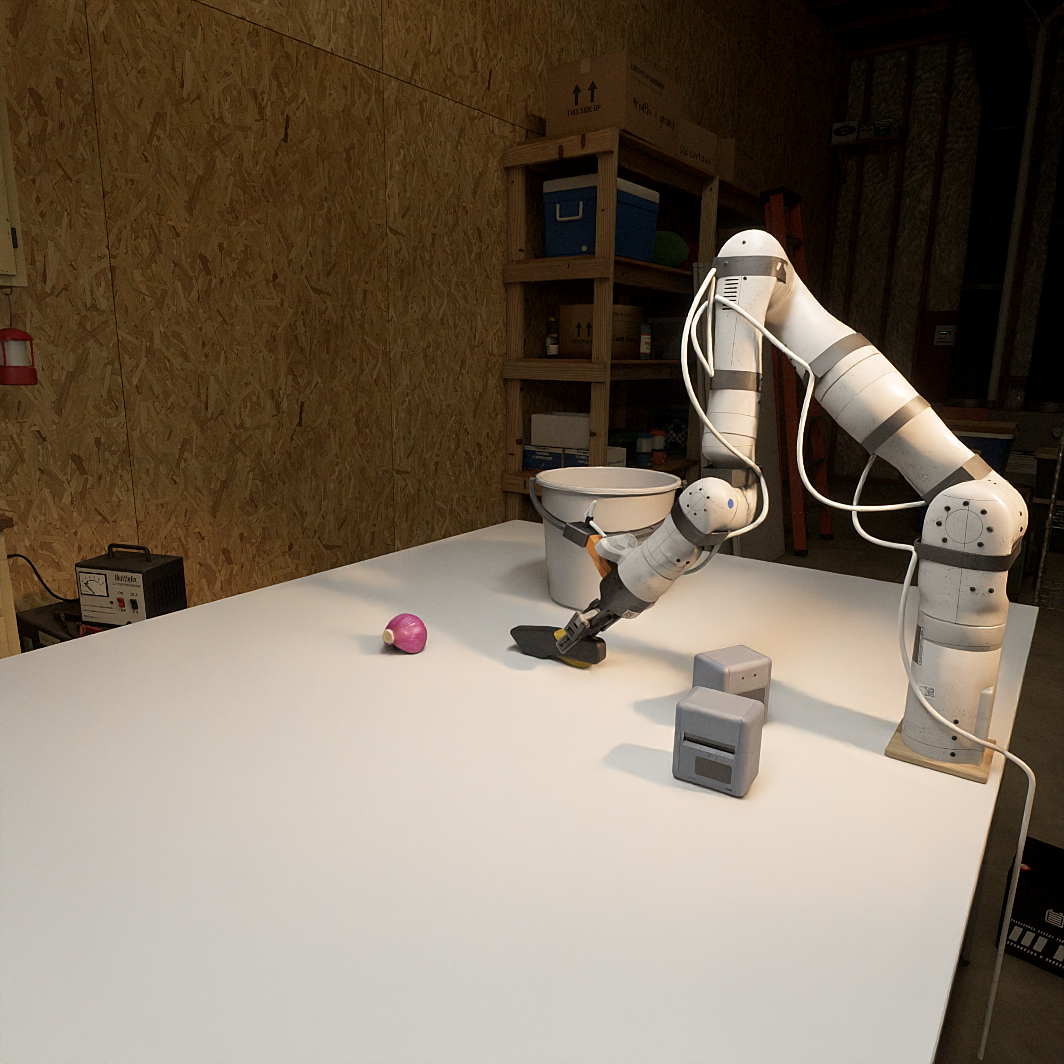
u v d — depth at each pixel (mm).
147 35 2464
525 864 731
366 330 3368
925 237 7653
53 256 2344
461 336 3858
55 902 670
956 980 1641
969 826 798
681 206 5222
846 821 805
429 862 732
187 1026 549
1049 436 6726
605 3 4409
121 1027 547
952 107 7319
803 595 1571
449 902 679
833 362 937
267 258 2931
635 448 4760
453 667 1188
